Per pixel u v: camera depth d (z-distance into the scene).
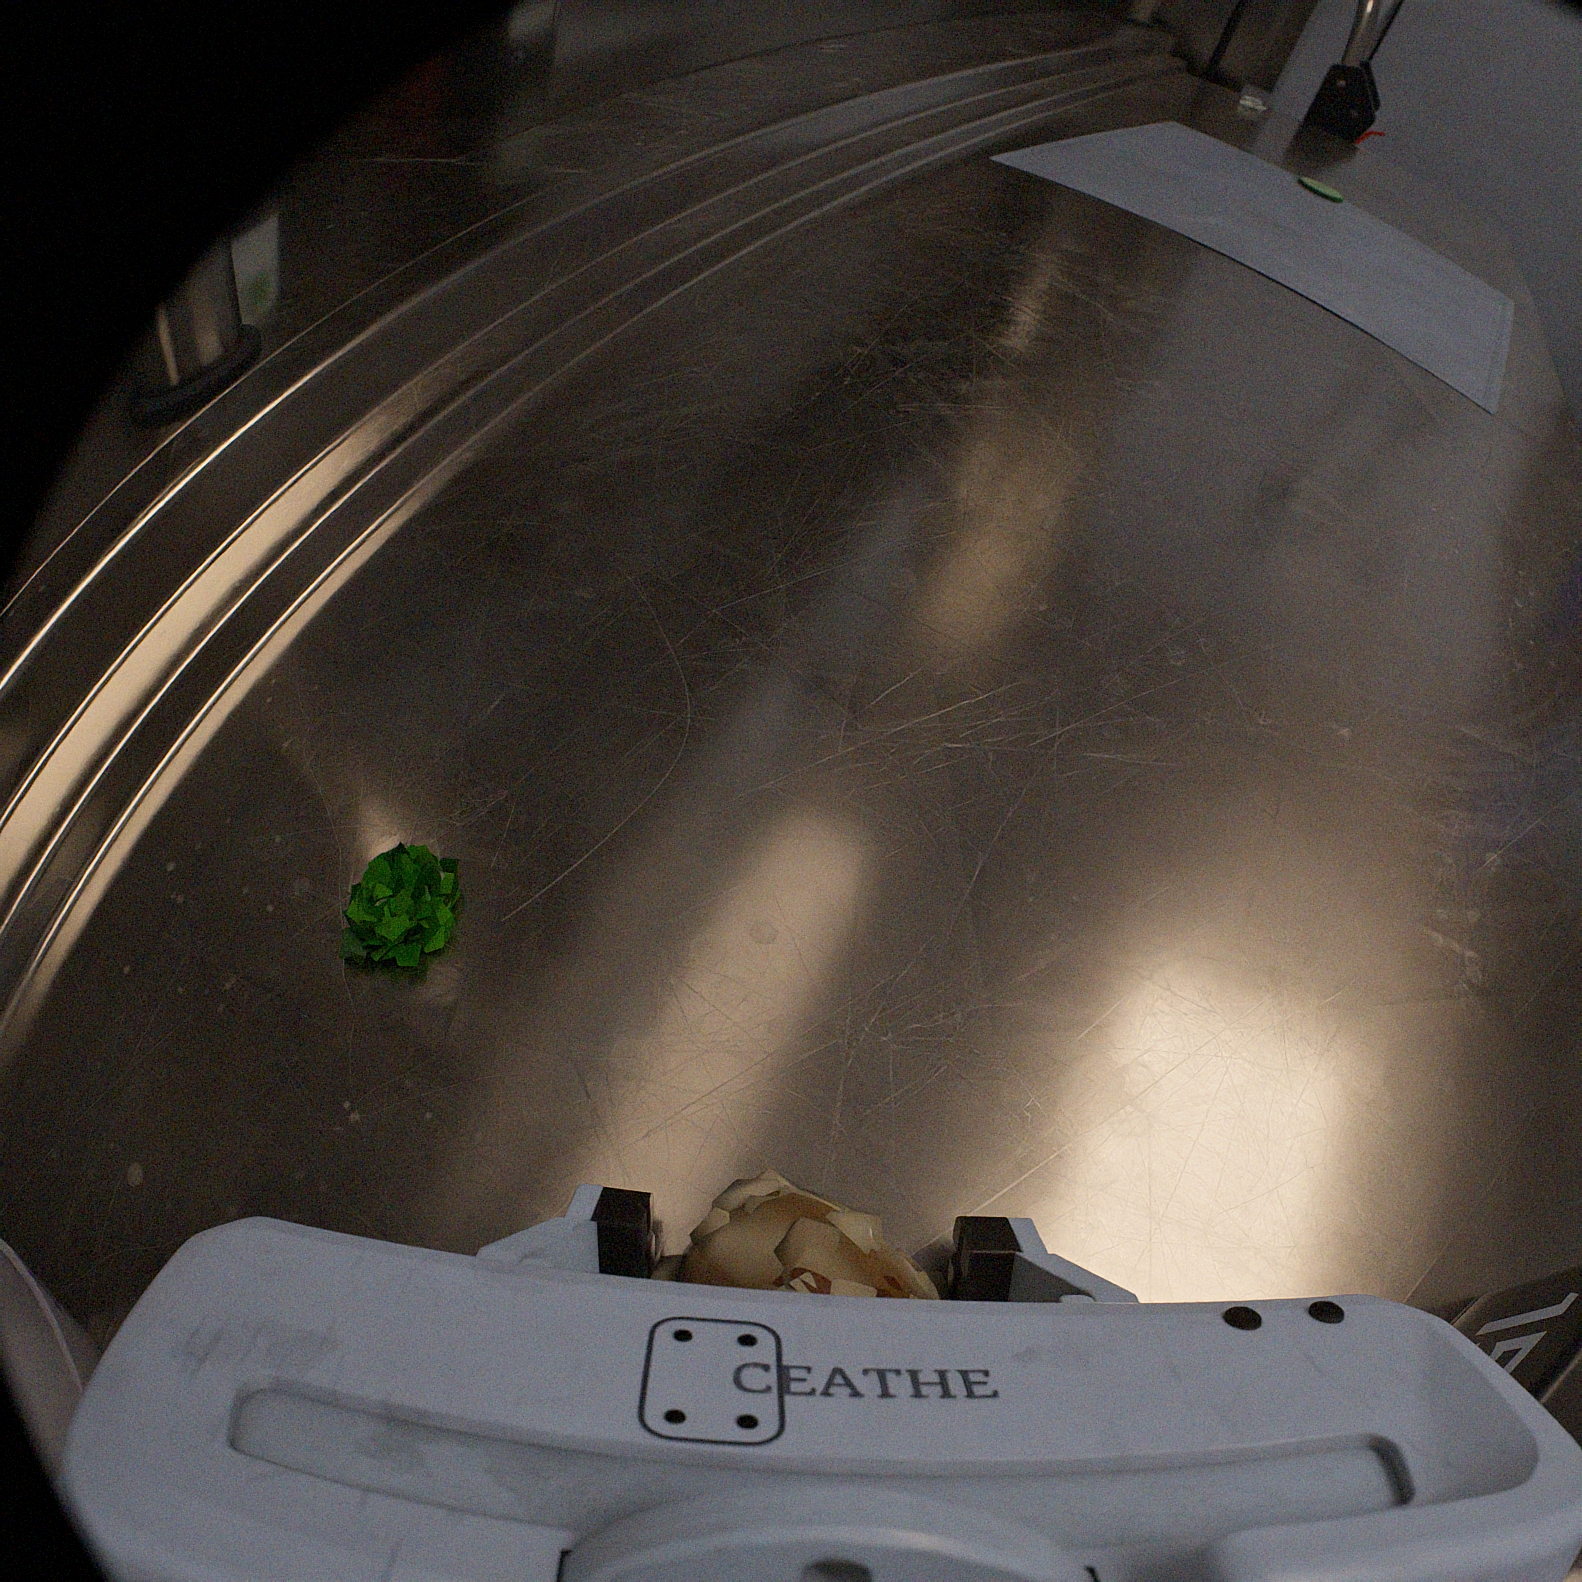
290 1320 0.093
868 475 0.291
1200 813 0.266
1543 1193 0.248
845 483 0.286
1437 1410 0.120
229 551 0.193
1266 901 0.260
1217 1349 0.134
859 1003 0.216
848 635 0.259
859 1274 0.167
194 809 0.181
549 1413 0.095
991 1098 0.216
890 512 0.285
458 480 0.247
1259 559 0.327
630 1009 0.200
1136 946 0.242
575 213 0.258
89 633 0.153
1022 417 0.328
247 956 0.174
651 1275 0.170
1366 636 0.326
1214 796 0.271
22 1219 0.127
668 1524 0.072
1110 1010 0.233
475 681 0.220
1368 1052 0.250
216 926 0.174
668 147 0.296
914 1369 0.119
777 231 0.358
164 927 0.168
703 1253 0.165
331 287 0.208
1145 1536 0.097
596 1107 0.189
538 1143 0.182
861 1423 0.107
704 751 0.231
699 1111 0.196
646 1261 0.168
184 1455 0.064
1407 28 1.062
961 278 0.373
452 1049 0.184
